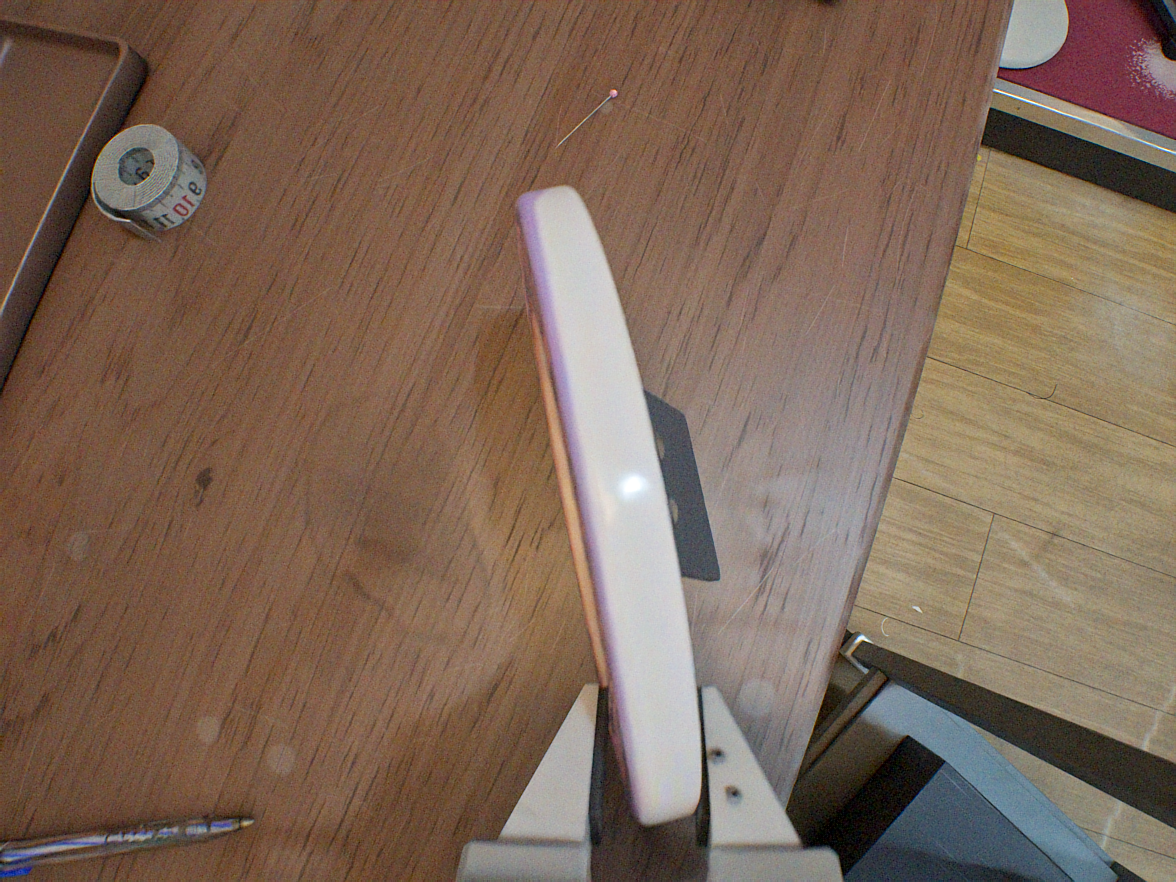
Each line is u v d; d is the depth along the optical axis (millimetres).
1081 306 1011
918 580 960
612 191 261
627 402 100
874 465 239
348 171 269
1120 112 893
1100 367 995
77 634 244
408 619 239
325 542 245
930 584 958
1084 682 923
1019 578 952
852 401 243
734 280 253
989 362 1005
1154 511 956
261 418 254
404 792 229
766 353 248
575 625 236
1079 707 918
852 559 235
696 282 253
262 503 248
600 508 98
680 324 251
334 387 254
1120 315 1006
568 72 271
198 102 279
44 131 278
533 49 274
